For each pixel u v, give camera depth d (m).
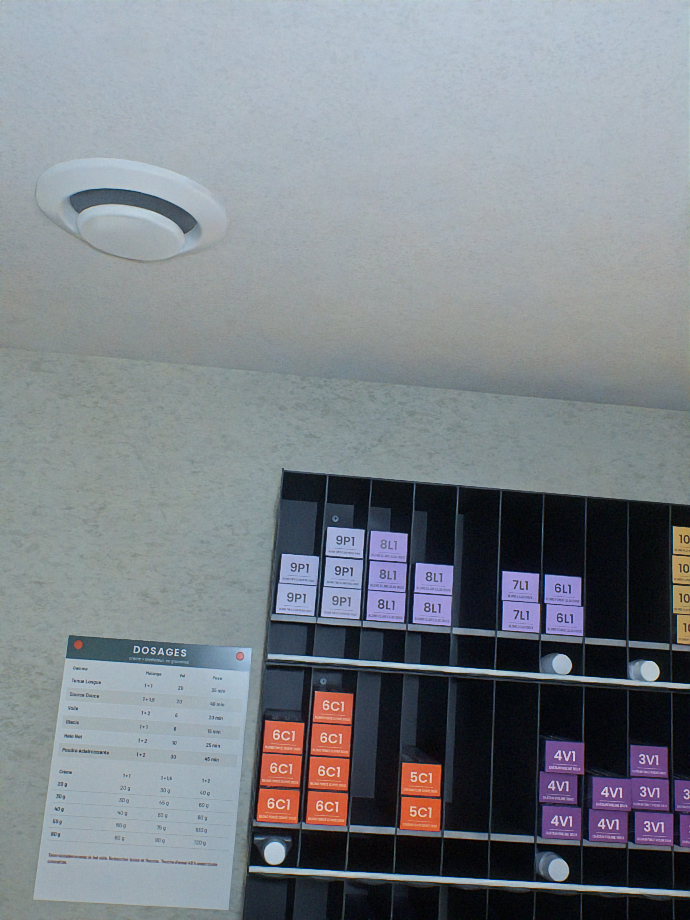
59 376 1.081
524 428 1.116
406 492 0.957
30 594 1.024
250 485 1.072
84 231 0.693
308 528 1.064
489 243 0.721
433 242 0.727
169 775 0.993
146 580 1.038
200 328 0.966
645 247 0.709
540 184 0.627
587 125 0.555
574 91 0.523
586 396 1.107
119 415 1.077
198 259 0.792
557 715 0.947
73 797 0.980
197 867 0.975
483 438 1.108
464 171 0.618
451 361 1.014
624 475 1.113
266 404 1.095
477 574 0.983
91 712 1.000
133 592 1.034
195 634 1.030
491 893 0.978
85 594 1.029
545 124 0.557
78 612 1.024
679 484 1.117
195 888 0.971
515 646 0.969
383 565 0.895
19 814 0.974
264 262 0.788
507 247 0.726
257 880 0.977
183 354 1.059
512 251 0.732
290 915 0.863
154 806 0.985
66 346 1.061
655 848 0.855
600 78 0.510
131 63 0.528
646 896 0.827
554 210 0.662
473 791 0.916
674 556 0.919
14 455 1.056
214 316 0.928
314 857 0.884
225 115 0.573
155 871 0.971
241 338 0.988
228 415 1.088
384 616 0.873
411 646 1.044
